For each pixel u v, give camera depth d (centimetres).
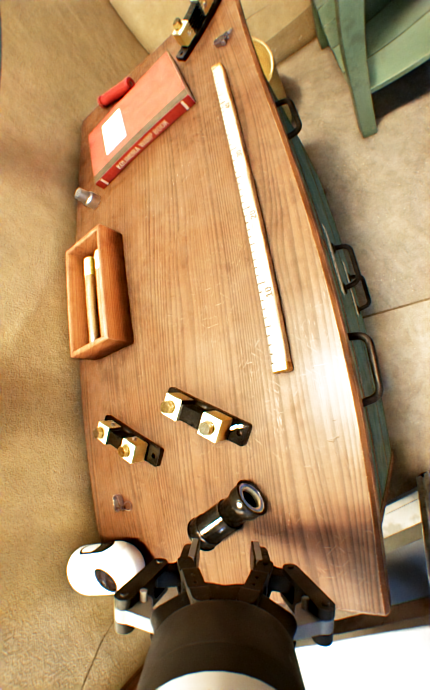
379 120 95.8
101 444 49.0
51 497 44.2
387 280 92.4
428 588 57.4
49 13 66.8
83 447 51.9
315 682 33.7
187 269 42.2
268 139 37.0
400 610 32.6
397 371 88.7
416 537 61.7
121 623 15.2
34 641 35.4
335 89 105.8
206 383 38.7
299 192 34.1
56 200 58.3
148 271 46.5
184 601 16.0
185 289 42.1
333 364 30.5
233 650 9.7
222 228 39.7
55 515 43.8
